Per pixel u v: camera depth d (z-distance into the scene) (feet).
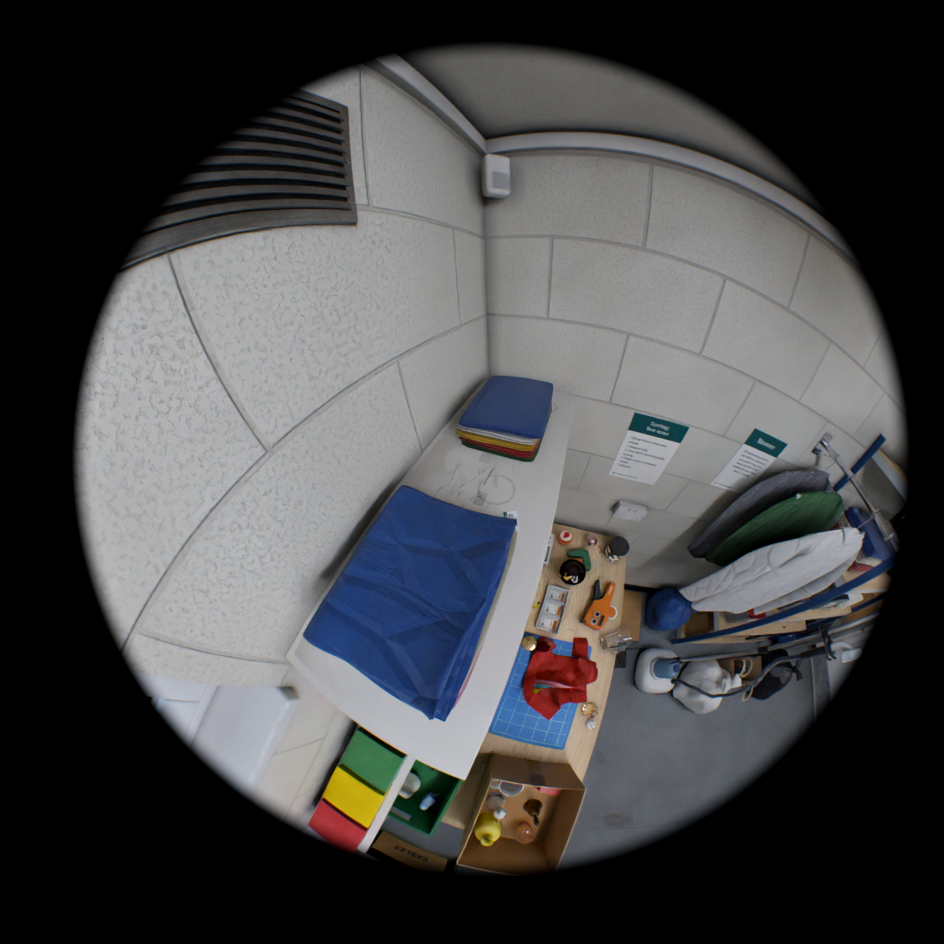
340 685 0.498
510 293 1.666
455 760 0.343
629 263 1.142
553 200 0.984
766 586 1.236
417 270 0.893
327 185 0.286
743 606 1.740
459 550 0.822
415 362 1.153
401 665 0.503
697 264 0.890
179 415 0.225
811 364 0.703
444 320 1.282
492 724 1.559
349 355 0.736
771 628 1.886
